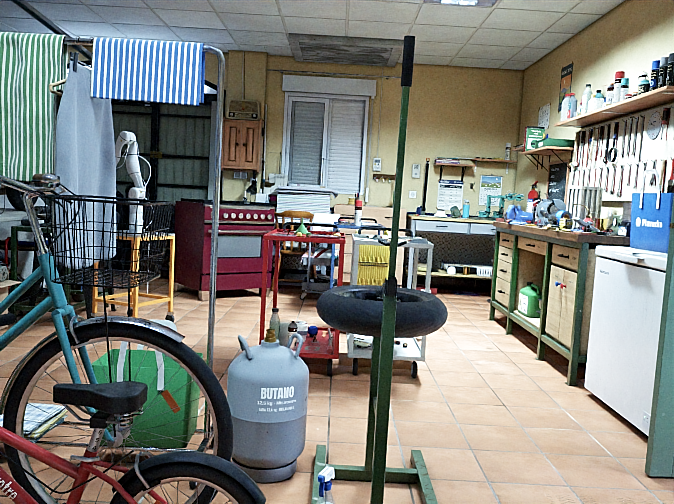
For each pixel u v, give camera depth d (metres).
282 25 6.011
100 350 3.880
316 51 6.801
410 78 1.798
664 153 3.970
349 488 2.228
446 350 4.413
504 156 7.450
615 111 4.500
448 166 7.459
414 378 3.667
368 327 2.029
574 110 5.219
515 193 6.737
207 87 7.394
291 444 2.229
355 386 3.445
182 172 7.520
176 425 2.248
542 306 4.259
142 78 2.224
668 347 2.408
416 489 2.250
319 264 6.180
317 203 6.902
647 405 2.824
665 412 2.431
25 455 1.770
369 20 5.675
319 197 6.897
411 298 2.324
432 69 7.359
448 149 7.441
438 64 7.313
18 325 1.726
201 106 7.451
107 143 2.416
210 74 7.359
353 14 5.518
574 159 5.425
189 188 7.537
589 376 3.475
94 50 2.213
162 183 7.531
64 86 2.262
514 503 2.184
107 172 2.428
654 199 3.197
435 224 6.821
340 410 3.042
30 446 1.457
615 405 3.139
